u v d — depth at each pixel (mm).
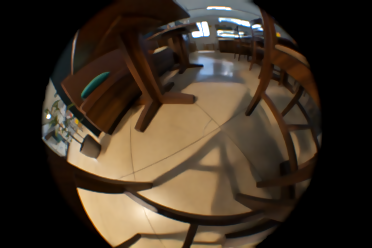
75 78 253
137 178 366
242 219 54
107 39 160
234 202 200
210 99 618
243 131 390
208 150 387
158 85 587
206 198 251
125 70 629
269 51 96
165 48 1153
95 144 522
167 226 180
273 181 114
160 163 402
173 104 687
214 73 948
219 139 406
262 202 64
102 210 184
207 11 1320
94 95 396
